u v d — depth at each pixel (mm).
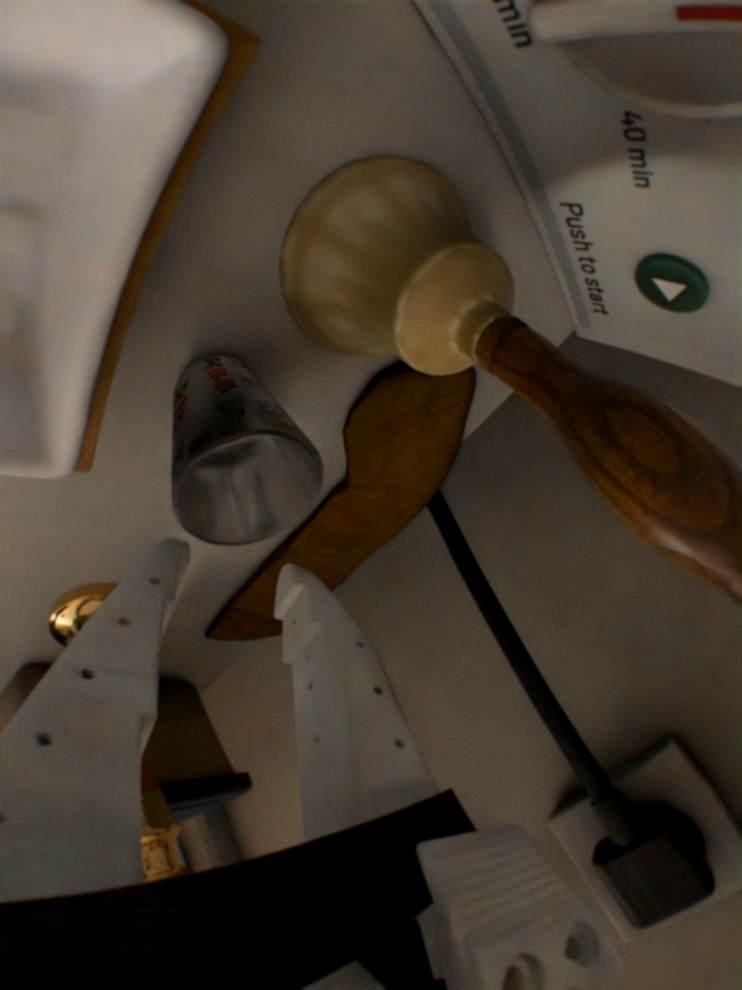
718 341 150
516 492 345
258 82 83
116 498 162
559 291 201
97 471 149
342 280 121
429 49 91
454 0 70
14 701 181
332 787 51
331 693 61
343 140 107
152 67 50
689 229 109
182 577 68
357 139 108
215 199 104
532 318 207
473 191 139
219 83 59
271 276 132
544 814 250
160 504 178
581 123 95
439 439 232
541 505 329
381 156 114
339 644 69
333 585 294
